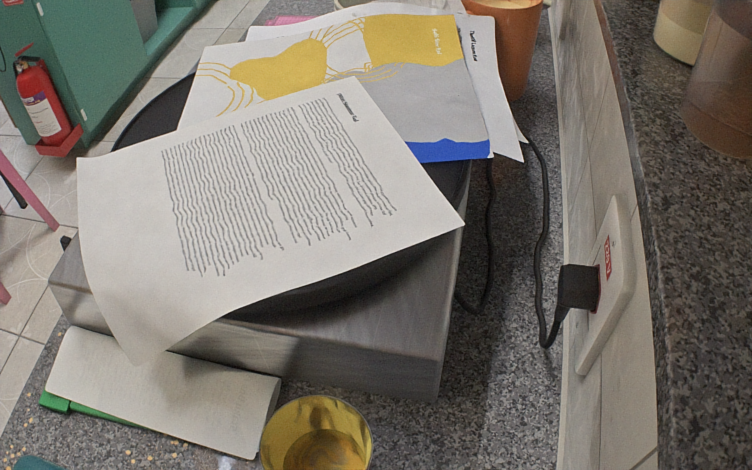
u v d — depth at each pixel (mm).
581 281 348
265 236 406
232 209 426
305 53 565
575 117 553
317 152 461
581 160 500
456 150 453
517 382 437
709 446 180
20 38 1718
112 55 2089
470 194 579
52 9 1676
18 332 1540
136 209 433
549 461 389
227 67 562
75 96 1909
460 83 514
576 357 379
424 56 546
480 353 457
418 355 363
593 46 474
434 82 517
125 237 411
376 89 517
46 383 443
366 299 393
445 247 420
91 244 406
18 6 1604
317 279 377
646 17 399
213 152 471
